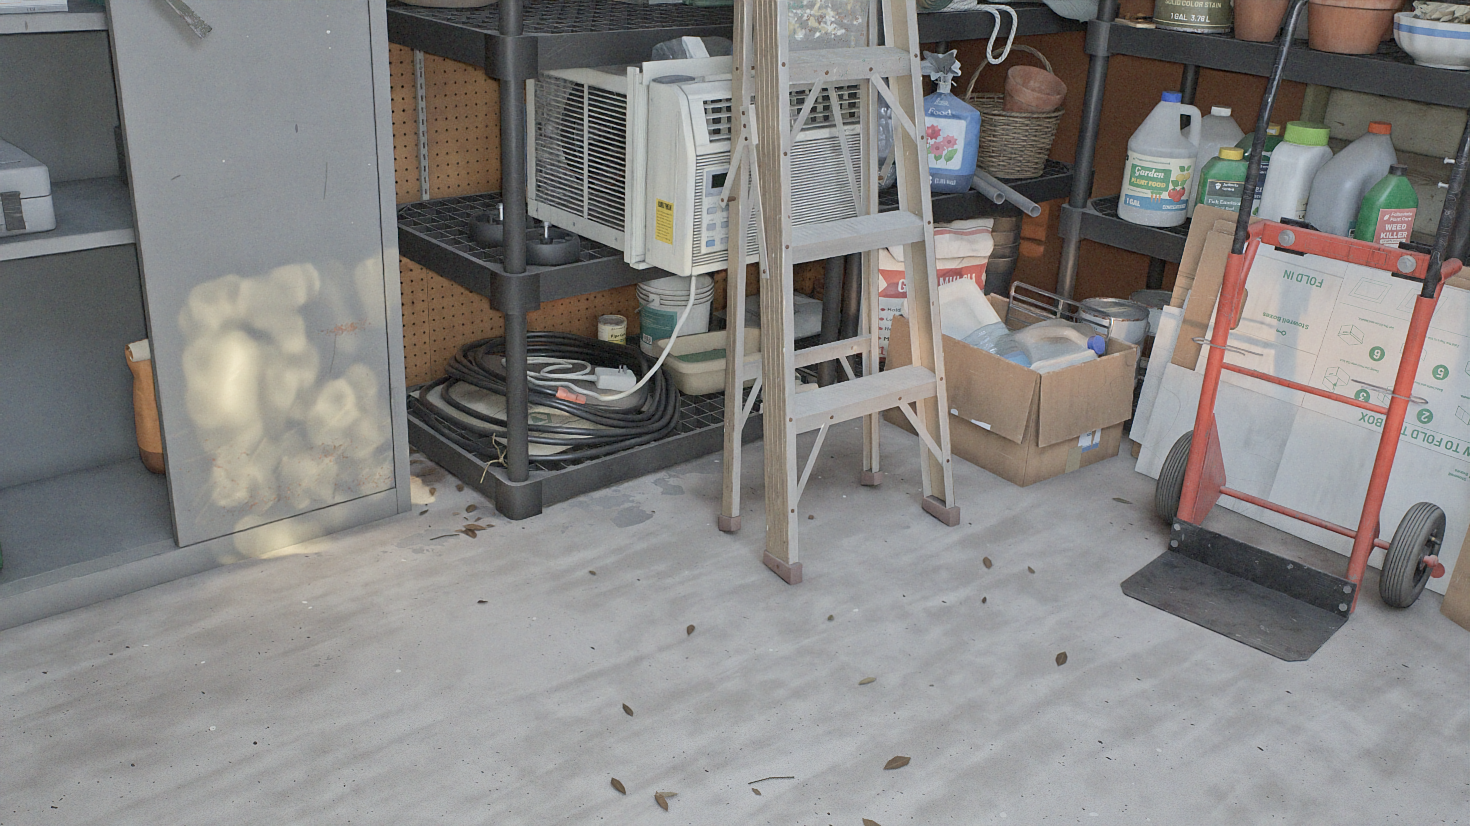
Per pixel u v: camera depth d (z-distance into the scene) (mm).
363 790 1893
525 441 2630
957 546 2655
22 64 2356
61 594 2267
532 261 2541
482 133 3028
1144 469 3011
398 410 2589
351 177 2371
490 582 2440
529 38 2330
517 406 2592
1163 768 2027
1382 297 2634
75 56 2408
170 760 1934
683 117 2379
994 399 2913
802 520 2727
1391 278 2622
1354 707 2201
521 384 2578
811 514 2754
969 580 2531
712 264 2518
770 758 2004
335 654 2203
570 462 2800
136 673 2127
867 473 2869
